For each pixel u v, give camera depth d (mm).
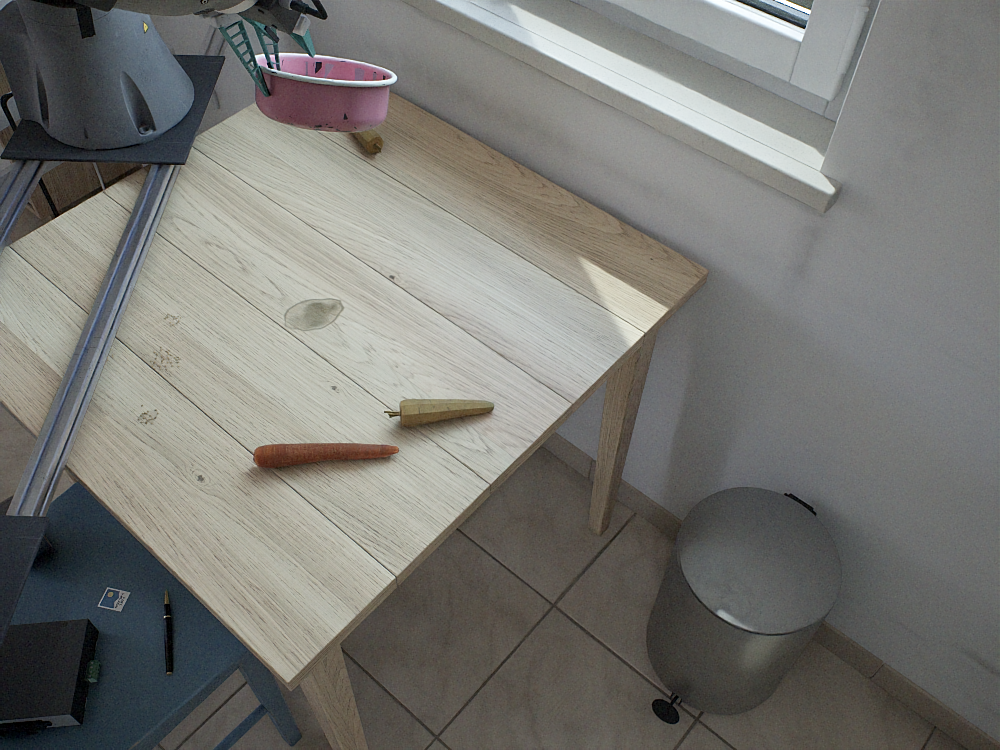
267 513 1086
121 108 1407
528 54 1310
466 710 1690
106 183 2574
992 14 896
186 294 1300
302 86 984
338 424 1166
